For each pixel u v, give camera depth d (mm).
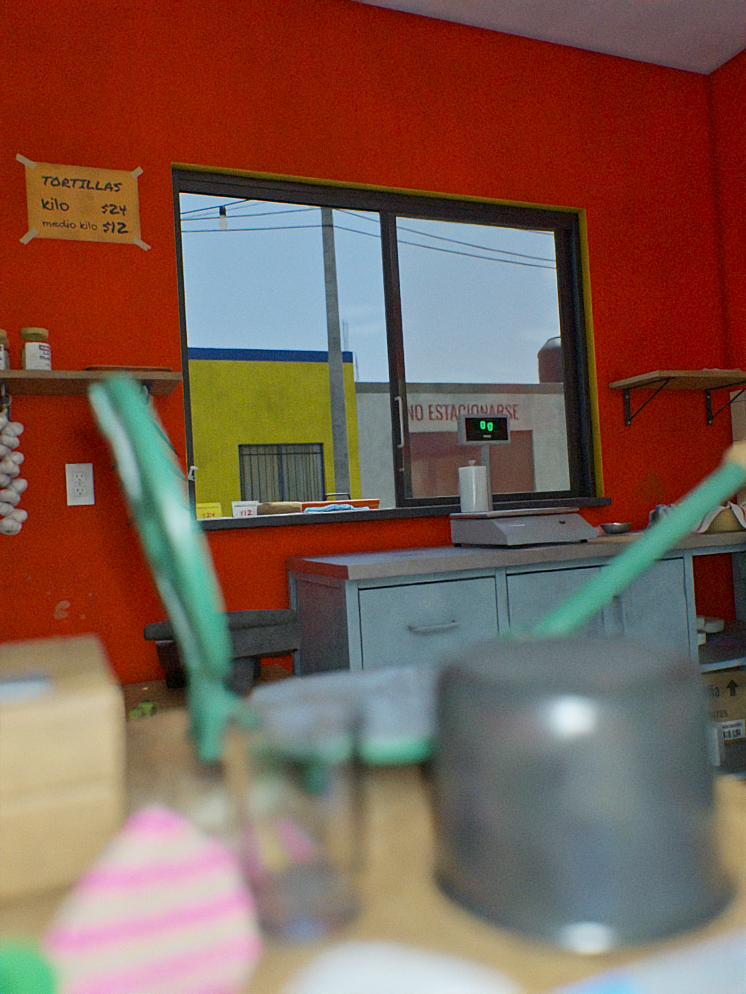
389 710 497
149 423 403
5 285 2090
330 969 193
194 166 2308
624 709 280
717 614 2985
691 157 3032
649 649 324
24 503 2085
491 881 294
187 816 426
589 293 2829
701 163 3050
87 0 2201
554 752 280
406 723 464
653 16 2687
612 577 597
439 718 320
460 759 305
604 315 2841
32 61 2139
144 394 2010
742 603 2976
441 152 2612
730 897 298
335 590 1966
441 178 2608
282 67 2412
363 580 1868
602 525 2664
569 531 2170
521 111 2741
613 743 278
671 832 281
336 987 184
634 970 264
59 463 2122
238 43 2362
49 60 2156
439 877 326
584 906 277
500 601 2008
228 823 413
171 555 435
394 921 304
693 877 284
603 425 2819
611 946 272
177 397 2249
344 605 1862
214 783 477
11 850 339
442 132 2617
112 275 2195
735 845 353
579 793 278
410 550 2343
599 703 281
